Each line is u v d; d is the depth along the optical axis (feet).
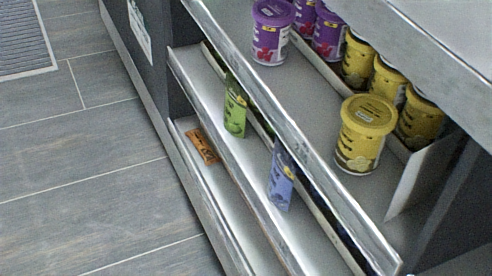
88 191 4.607
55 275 3.983
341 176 1.906
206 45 3.625
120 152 4.980
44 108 5.383
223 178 3.697
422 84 1.201
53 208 4.448
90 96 5.565
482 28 1.175
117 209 4.479
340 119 2.141
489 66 1.064
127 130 5.210
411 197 1.756
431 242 1.481
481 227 1.584
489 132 1.053
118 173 4.782
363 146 1.804
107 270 4.040
